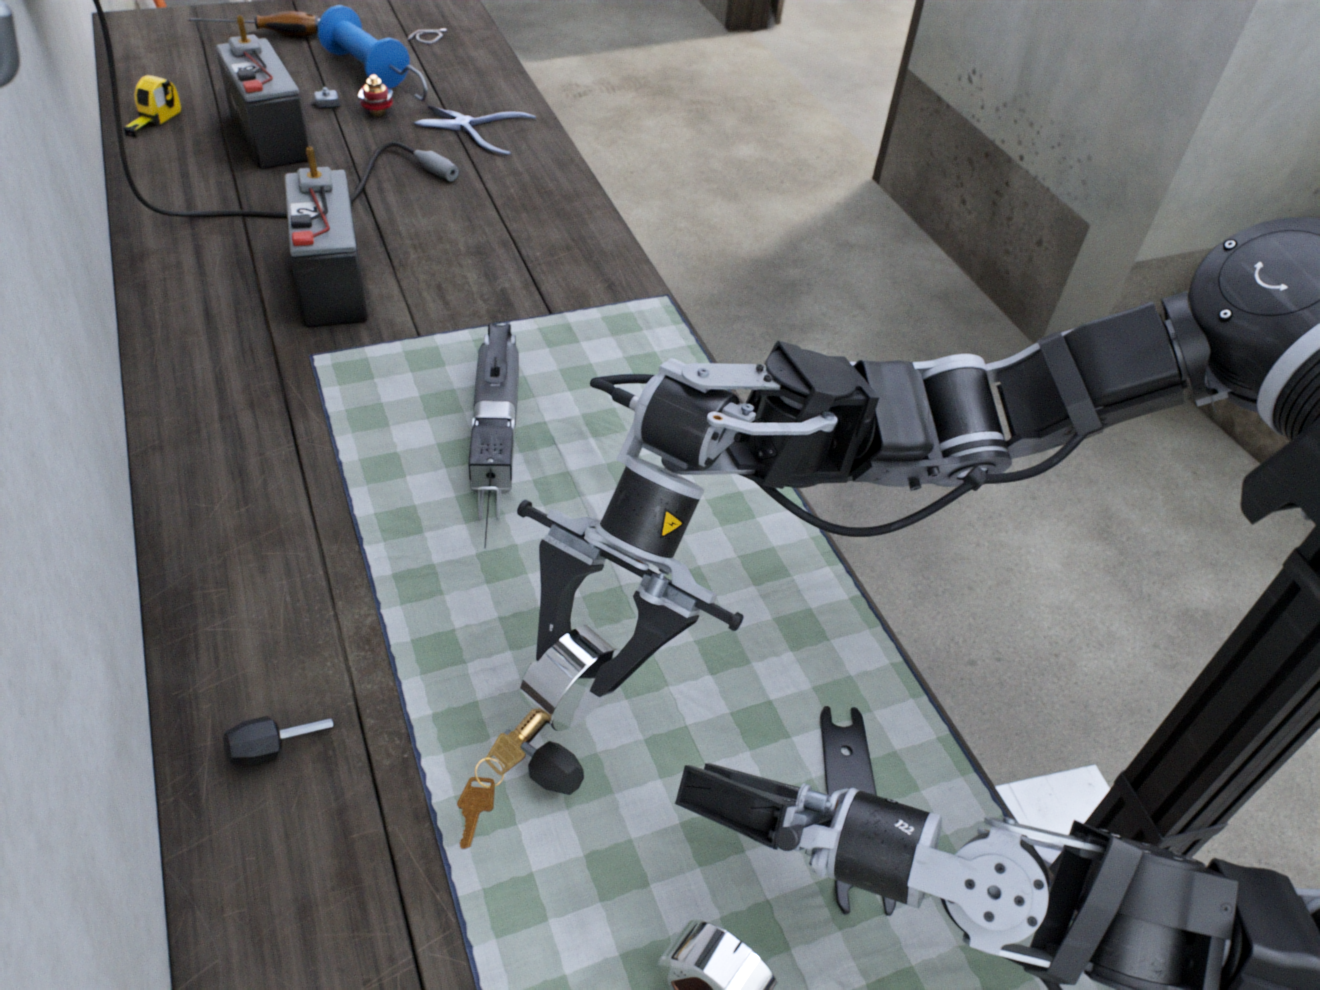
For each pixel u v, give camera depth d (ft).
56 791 1.703
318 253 3.455
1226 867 2.037
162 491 3.081
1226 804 2.728
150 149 4.365
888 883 2.045
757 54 12.078
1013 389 2.563
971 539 7.091
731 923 2.332
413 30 5.328
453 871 2.366
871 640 2.899
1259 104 6.814
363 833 2.415
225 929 2.246
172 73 4.828
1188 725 2.687
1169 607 6.809
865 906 2.382
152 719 2.574
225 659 2.705
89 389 2.814
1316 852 5.691
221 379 3.432
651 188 9.885
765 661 2.823
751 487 3.270
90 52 4.767
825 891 2.398
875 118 11.206
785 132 10.840
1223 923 1.933
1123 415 2.431
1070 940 1.961
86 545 2.340
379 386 3.461
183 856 2.347
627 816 2.488
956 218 9.234
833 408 2.414
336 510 3.082
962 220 9.163
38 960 1.445
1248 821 5.788
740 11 12.319
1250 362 2.220
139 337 3.545
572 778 2.447
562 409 3.452
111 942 1.815
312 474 3.173
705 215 9.632
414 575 2.933
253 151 4.312
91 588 2.291
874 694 2.777
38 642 1.797
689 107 11.060
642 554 2.312
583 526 2.426
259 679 2.672
